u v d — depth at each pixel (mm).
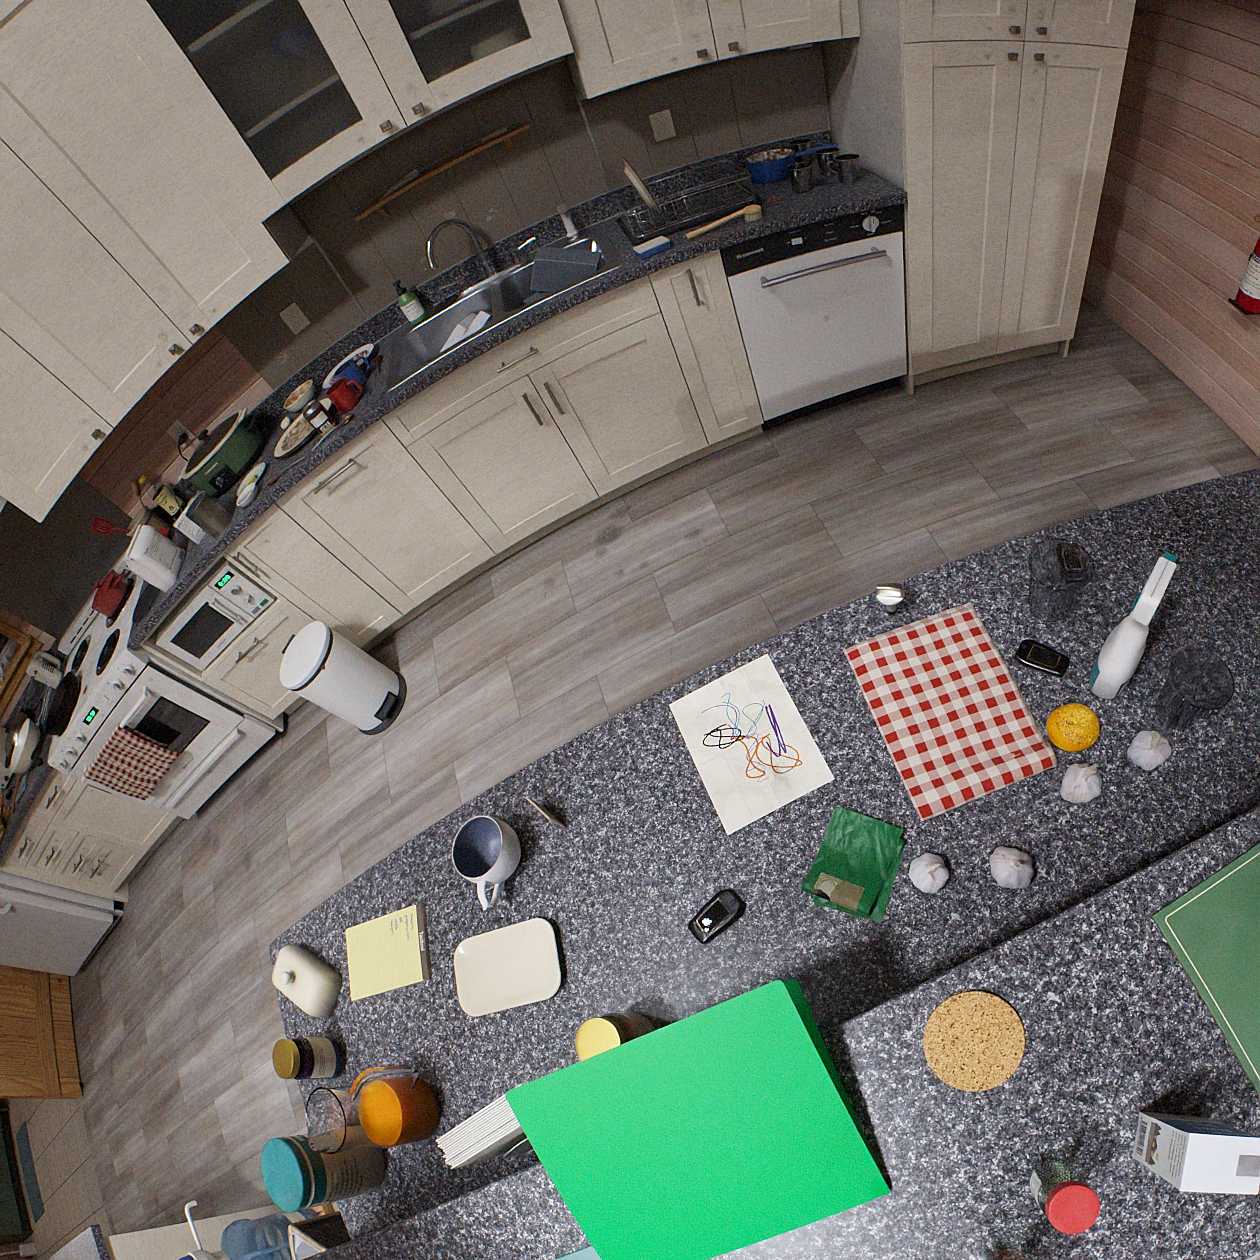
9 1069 1079
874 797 883
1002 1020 625
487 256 1214
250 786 1890
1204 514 988
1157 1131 549
